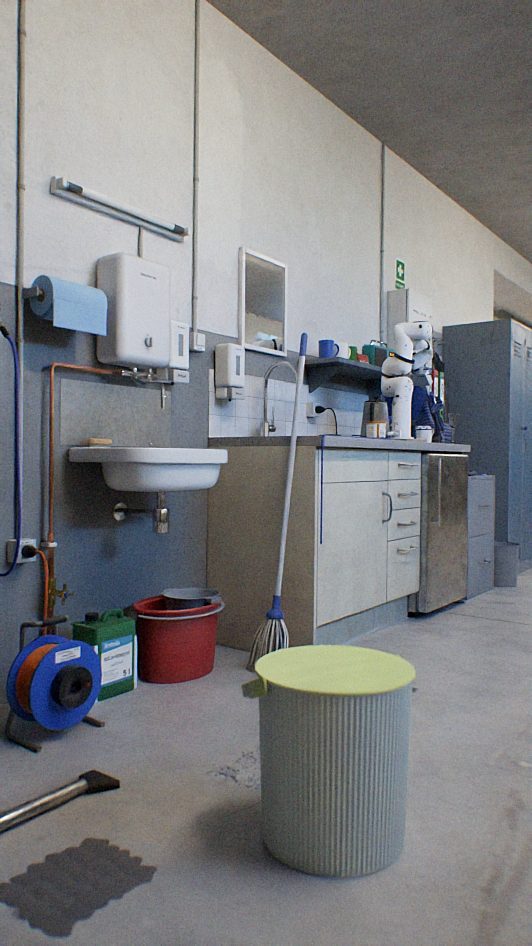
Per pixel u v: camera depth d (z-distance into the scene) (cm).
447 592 366.8
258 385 329.3
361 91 368.7
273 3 298.4
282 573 277.8
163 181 278.2
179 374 272.7
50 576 232.3
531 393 518.5
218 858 138.9
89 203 245.5
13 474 225.6
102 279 247.6
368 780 133.0
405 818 155.2
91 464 251.1
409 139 423.2
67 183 234.1
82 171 246.1
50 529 232.4
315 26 313.9
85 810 157.2
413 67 345.8
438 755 188.6
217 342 306.2
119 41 258.9
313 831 133.3
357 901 125.8
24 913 121.2
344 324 394.7
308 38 322.9
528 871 135.6
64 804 159.9
